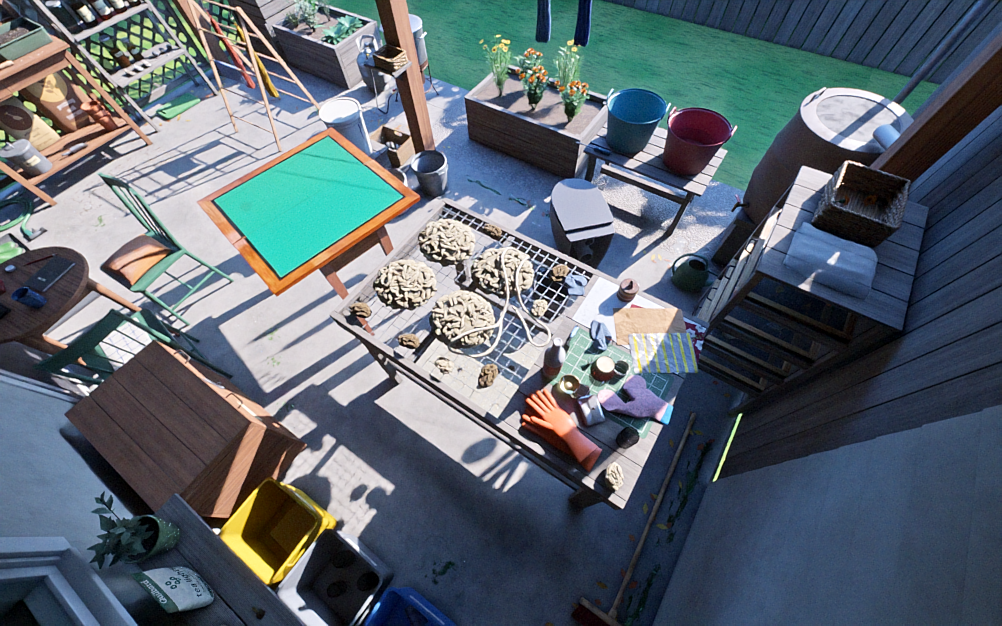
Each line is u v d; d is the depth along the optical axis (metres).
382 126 3.576
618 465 1.412
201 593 1.303
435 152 3.223
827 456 1.330
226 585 1.362
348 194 2.153
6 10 3.060
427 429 2.379
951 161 1.645
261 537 2.126
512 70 3.525
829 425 1.454
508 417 1.536
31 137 3.408
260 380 2.578
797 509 1.323
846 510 1.121
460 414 2.415
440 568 2.029
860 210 1.559
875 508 1.029
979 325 1.065
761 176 2.297
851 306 1.363
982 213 1.294
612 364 1.470
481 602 1.952
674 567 1.990
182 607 1.213
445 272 2.943
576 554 2.035
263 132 3.853
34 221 3.379
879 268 1.434
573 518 2.115
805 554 1.181
